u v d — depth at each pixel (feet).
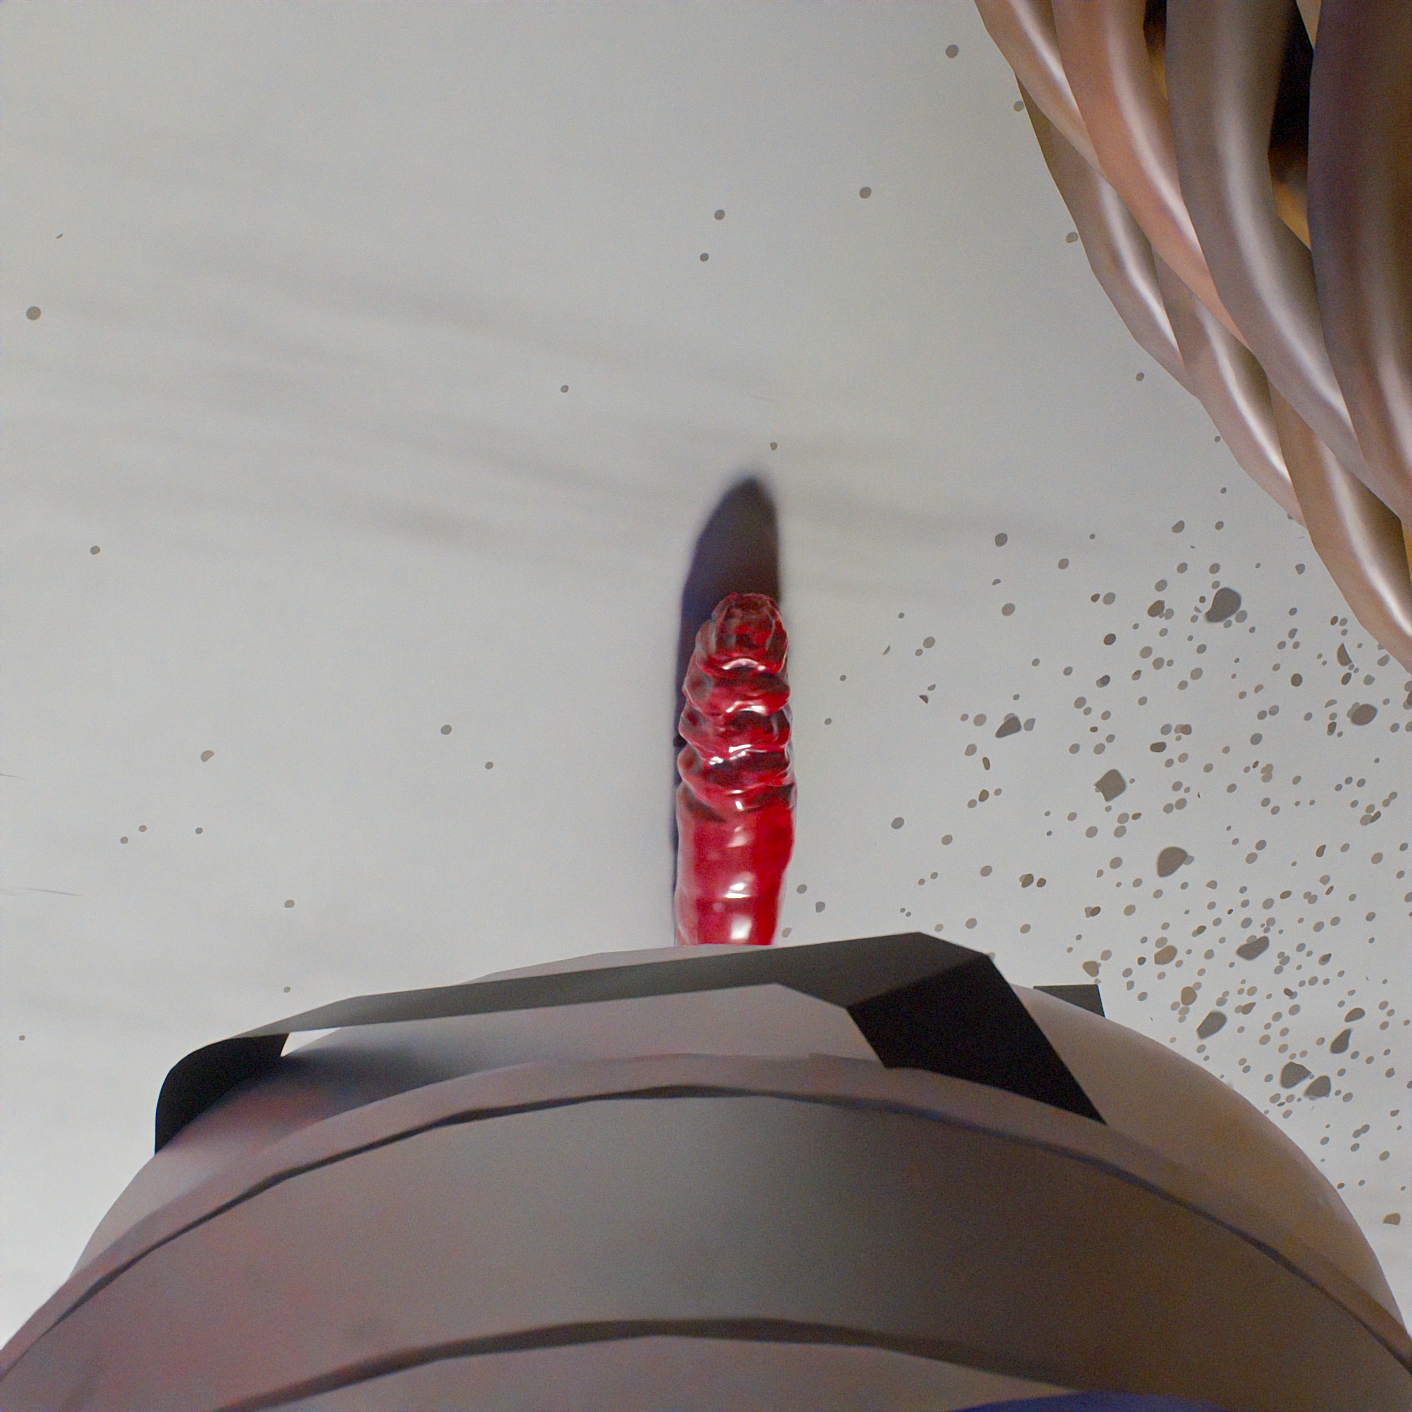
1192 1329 0.423
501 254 0.881
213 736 0.922
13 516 0.871
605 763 0.968
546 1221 0.423
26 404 0.857
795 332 0.920
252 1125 0.596
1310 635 1.030
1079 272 0.940
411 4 0.839
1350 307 0.636
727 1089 0.457
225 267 0.857
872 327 0.927
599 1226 0.420
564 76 0.862
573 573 0.934
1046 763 1.020
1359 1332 0.459
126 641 0.899
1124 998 1.076
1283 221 0.693
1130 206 0.774
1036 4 0.816
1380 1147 1.149
